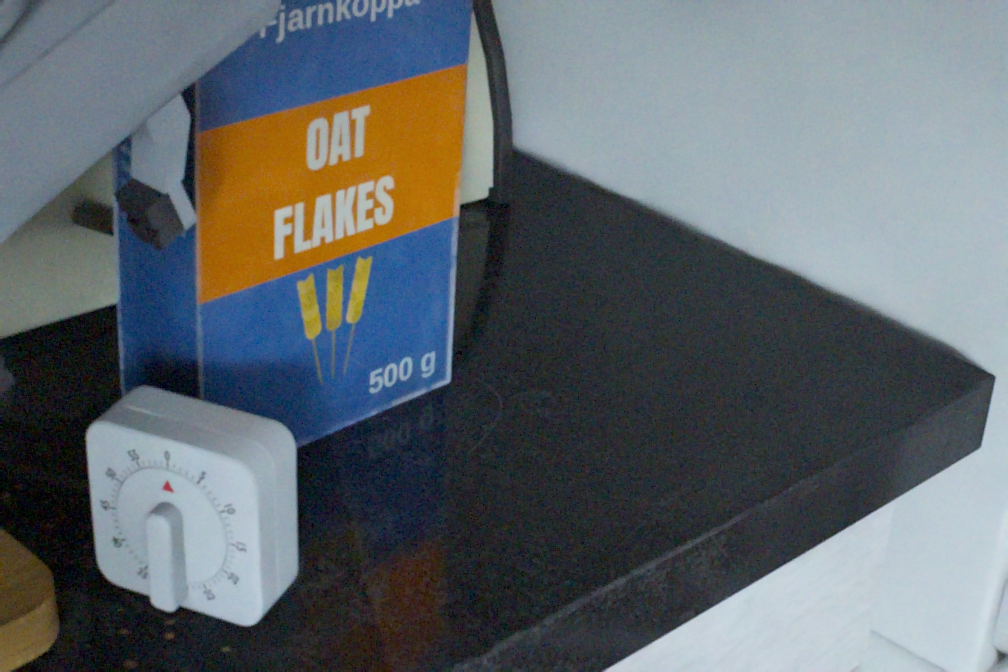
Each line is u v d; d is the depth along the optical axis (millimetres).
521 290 795
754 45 866
